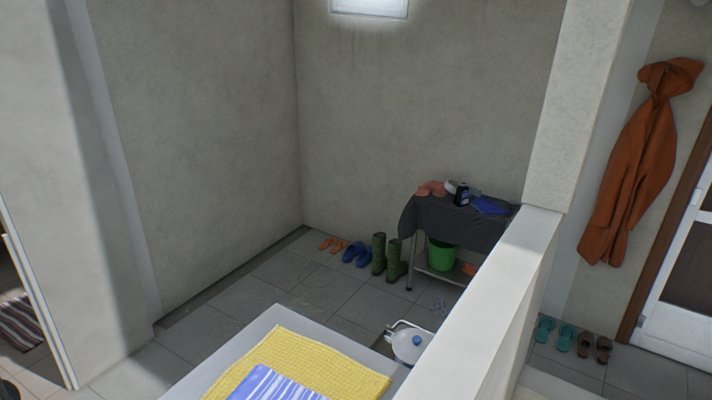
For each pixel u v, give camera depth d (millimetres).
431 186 2927
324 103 3323
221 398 860
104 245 2294
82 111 2022
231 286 3202
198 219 2936
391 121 3077
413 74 2852
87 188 2138
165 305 2904
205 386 886
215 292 3170
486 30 2513
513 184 2789
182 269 2940
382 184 3336
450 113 2823
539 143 1122
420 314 3000
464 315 812
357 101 3160
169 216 2732
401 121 3035
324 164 3567
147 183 2540
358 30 2935
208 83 2703
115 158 2339
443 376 690
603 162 2464
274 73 3157
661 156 2286
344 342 998
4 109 1776
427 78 2812
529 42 2421
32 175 1924
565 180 1124
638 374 2615
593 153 2472
